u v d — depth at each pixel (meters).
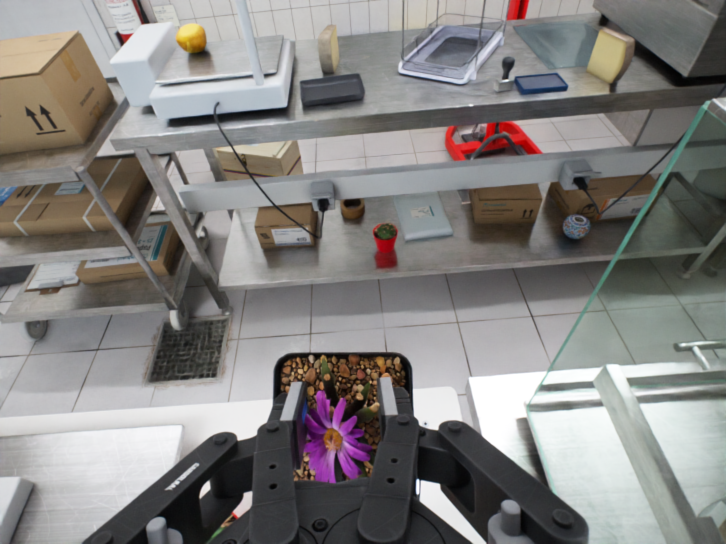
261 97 1.090
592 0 2.567
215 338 1.890
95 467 0.505
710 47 1.004
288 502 0.109
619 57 1.056
